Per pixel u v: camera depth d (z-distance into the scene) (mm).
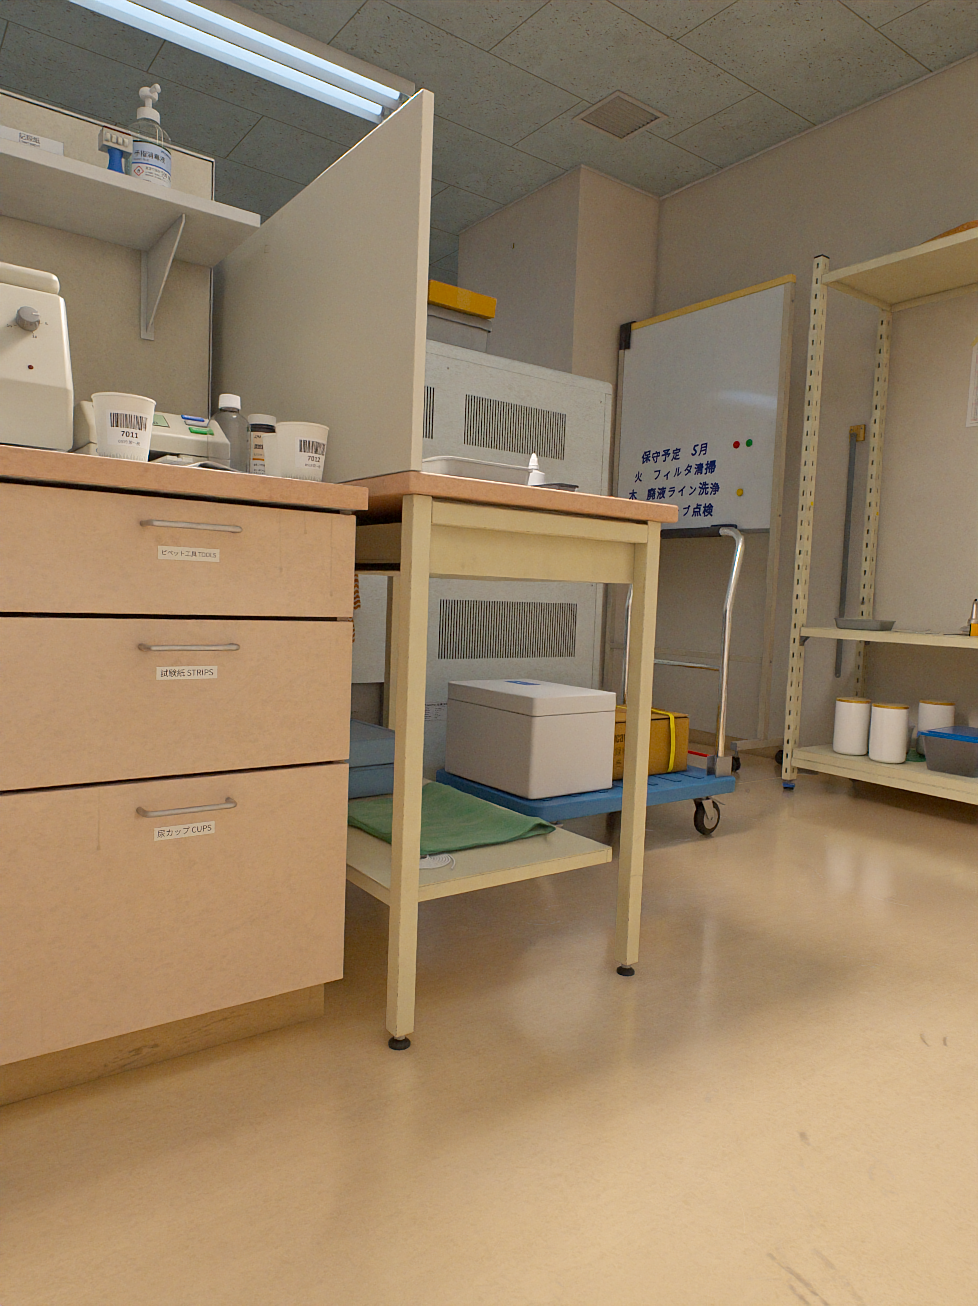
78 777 1010
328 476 1325
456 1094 1109
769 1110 1100
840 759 2827
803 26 2826
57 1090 1084
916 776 2626
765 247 3607
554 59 3051
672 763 2363
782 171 3538
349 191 1262
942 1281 831
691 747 3796
